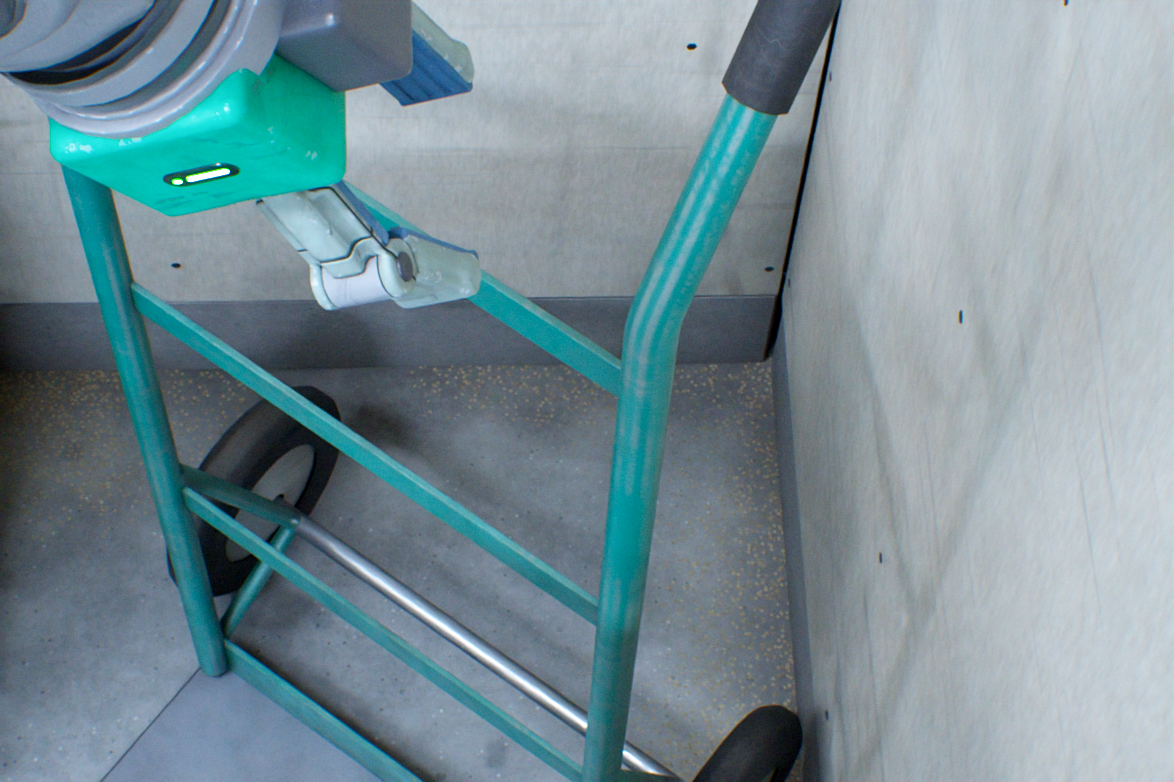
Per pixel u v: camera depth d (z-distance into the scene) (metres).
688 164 1.912
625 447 1.180
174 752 2.014
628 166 1.912
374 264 0.619
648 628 2.083
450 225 1.981
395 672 2.058
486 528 1.423
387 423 2.168
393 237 0.630
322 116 0.566
